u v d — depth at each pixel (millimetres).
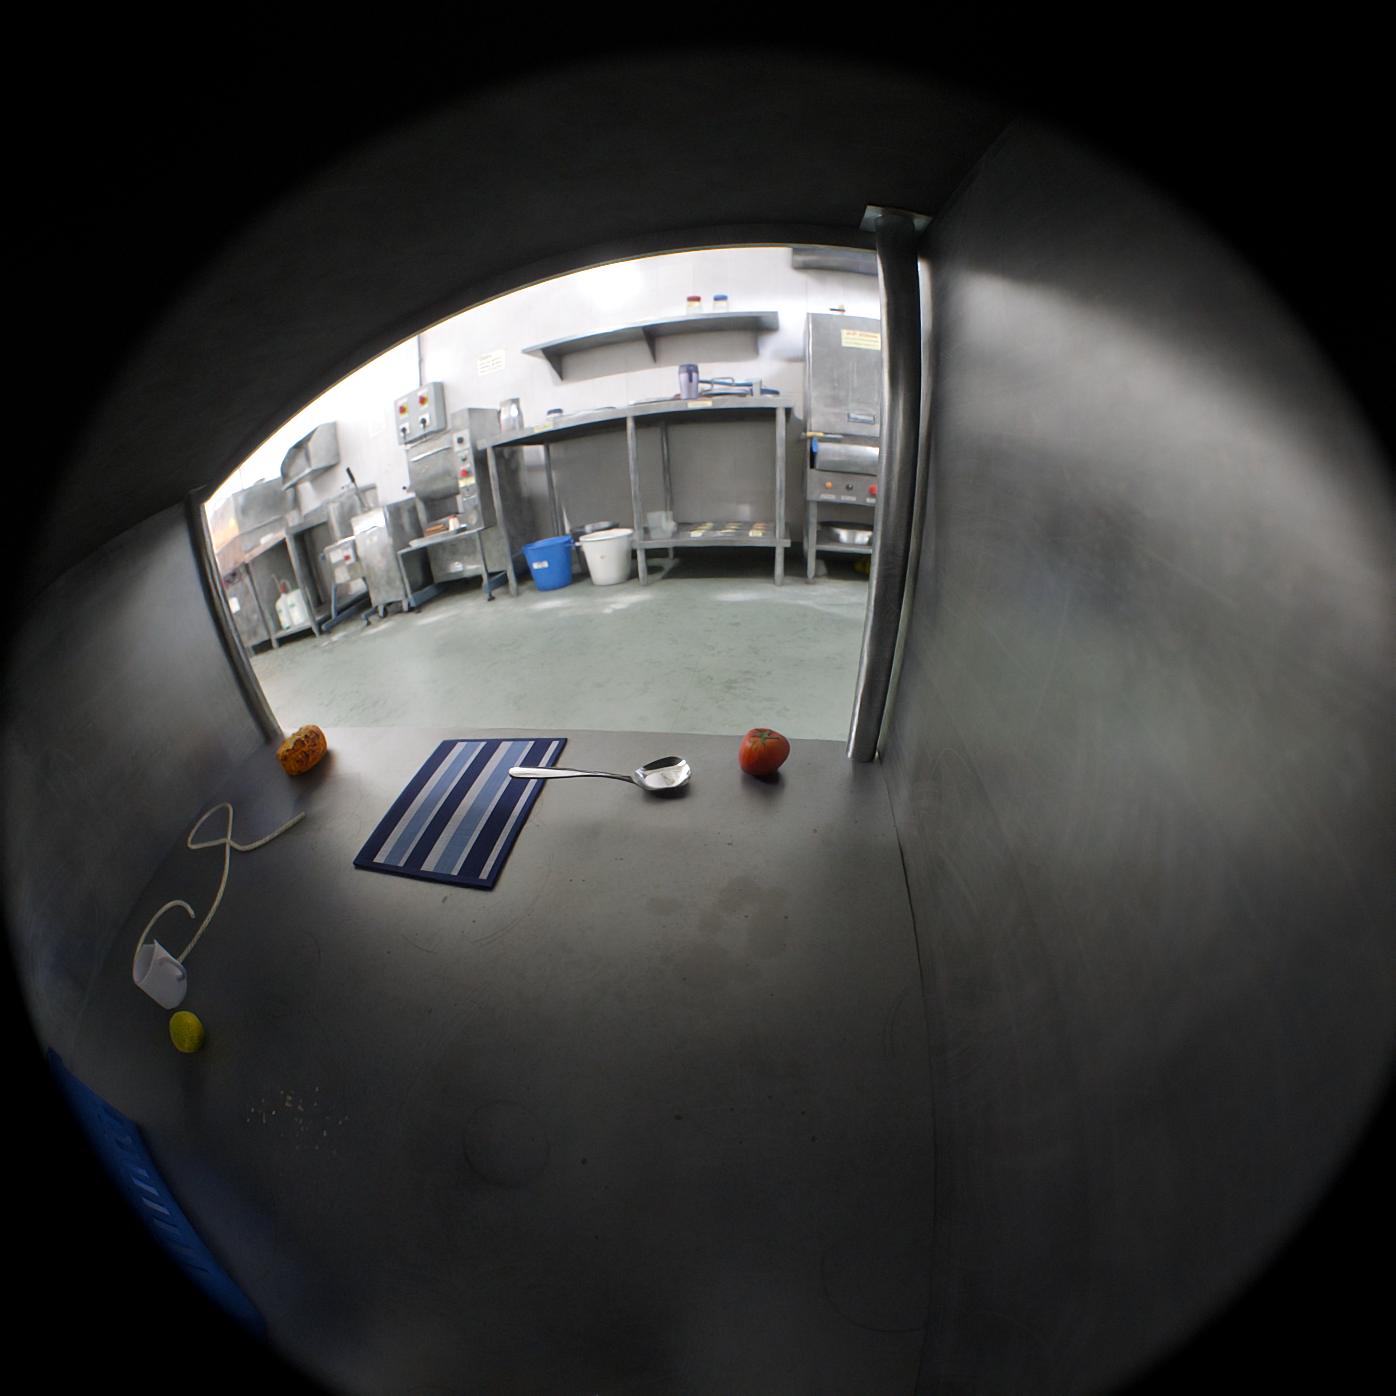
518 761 545
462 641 1580
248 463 1702
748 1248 165
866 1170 203
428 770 537
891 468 321
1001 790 224
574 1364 80
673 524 1996
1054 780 170
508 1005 300
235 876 365
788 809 473
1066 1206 78
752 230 195
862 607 1670
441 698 1190
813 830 448
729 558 2395
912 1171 197
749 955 342
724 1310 128
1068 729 159
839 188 115
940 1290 114
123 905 228
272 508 1833
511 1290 121
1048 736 176
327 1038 242
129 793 274
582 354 1659
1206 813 78
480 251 158
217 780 520
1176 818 91
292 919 333
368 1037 255
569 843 440
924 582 360
